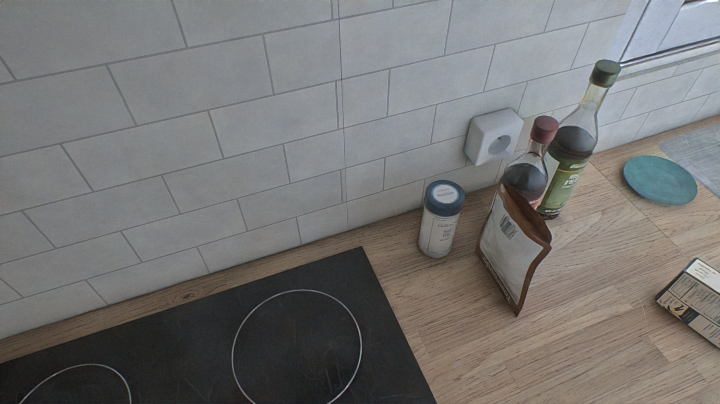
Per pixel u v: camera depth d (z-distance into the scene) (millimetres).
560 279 707
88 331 653
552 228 771
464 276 710
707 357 627
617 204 805
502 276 653
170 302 682
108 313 671
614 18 635
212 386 597
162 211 583
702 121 950
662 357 627
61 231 547
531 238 549
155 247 626
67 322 662
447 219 657
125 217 568
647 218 784
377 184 707
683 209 797
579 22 615
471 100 648
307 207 684
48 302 626
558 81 689
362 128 608
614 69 574
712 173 850
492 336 647
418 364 615
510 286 639
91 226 558
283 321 655
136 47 425
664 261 728
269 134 557
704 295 609
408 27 519
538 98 701
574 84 709
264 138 558
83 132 466
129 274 646
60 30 392
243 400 585
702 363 622
